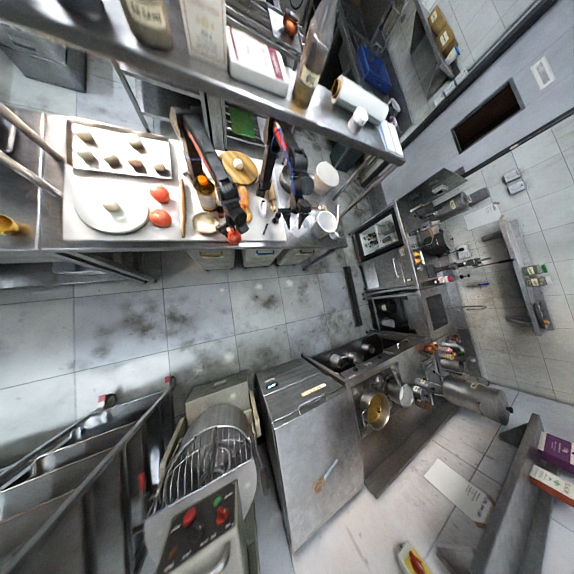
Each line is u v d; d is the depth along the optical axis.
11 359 0.969
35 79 1.237
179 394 1.298
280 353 1.718
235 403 1.209
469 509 0.772
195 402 1.107
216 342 1.481
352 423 0.951
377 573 0.642
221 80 0.395
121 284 1.263
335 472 0.853
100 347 1.150
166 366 1.295
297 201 0.612
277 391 1.104
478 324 1.664
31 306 1.042
